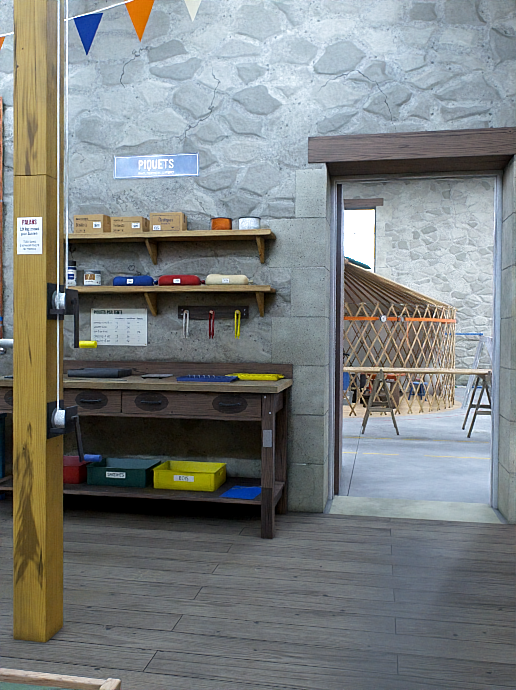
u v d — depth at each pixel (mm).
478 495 4893
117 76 4584
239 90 4423
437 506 4564
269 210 4400
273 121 4384
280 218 4387
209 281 4302
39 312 2502
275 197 4391
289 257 4377
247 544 3714
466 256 14889
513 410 4129
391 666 2362
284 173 4376
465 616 2786
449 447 6966
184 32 4488
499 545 3730
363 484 5223
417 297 12061
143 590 3041
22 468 2527
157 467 4181
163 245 4543
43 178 2489
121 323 4607
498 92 4115
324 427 4382
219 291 4301
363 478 5440
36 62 2486
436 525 4111
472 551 3623
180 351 4534
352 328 14249
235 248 4448
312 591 3044
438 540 3812
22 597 2537
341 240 4869
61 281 2612
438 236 14996
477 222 14831
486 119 4131
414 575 3252
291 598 2962
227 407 3853
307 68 4335
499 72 4111
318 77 4323
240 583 3134
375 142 4254
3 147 4756
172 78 4510
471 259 14870
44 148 2486
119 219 4391
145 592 3017
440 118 4183
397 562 3439
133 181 4576
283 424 4325
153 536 3847
